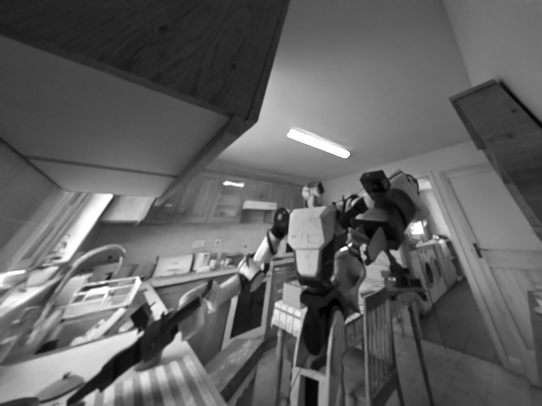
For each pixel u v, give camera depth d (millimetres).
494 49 751
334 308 684
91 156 360
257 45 356
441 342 2191
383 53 1309
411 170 3210
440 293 3585
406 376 1719
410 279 1670
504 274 1922
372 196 743
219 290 695
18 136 282
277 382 1280
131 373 573
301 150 2835
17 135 279
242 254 2606
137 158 379
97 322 996
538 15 420
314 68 1406
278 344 1390
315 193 890
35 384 545
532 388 1539
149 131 284
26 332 745
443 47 1285
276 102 1758
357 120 2110
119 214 1620
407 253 3320
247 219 3077
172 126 274
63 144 311
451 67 1452
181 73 221
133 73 185
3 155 310
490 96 885
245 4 390
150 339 530
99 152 345
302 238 761
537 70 550
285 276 2615
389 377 1118
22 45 152
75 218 1404
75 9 174
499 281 1926
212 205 2567
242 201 2884
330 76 1486
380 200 408
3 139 304
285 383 1700
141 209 1730
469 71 1410
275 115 1954
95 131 278
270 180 3400
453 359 1908
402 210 387
